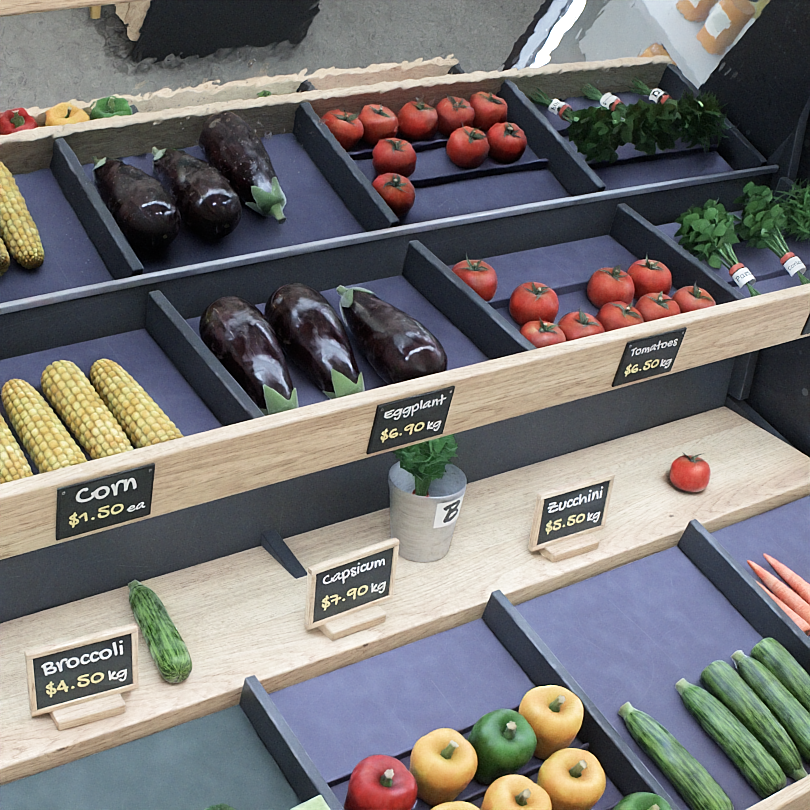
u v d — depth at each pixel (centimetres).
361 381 155.7
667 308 173.0
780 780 164.9
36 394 147.7
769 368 227.6
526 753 159.1
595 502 193.5
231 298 157.4
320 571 172.1
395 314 159.5
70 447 140.7
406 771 154.9
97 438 143.3
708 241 187.6
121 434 143.9
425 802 161.2
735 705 174.2
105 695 164.8
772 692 175.5
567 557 193.3
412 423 154.7
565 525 193.0
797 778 168.4
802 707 173.7
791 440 227.2
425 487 191.8
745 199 194.6
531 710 163.9
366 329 160.5
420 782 157.8
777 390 227.2
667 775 166.4
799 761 168.7
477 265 175.6
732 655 181.6
